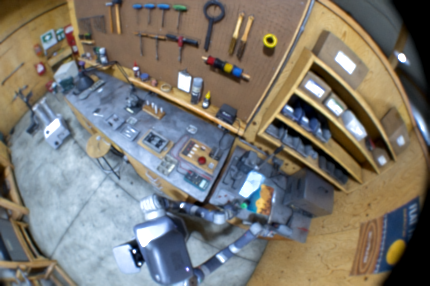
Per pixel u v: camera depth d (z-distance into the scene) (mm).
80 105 1229
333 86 476
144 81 1159
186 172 1000
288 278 637
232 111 943
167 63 1003
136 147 1058
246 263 1243
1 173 846
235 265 1231
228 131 1170
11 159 1268
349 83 307
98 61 1319
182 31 740
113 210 1470
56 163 1611
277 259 996
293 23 406
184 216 1579
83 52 1517
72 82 1401
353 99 417
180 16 662
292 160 1032
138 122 1195
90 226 1266
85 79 786
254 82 766
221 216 665
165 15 690
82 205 1394
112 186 1646
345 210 587
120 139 1076
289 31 445
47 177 1434
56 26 1684
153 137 1068
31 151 1560
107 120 1156
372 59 201
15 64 1108
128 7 716
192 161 1040
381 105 267
